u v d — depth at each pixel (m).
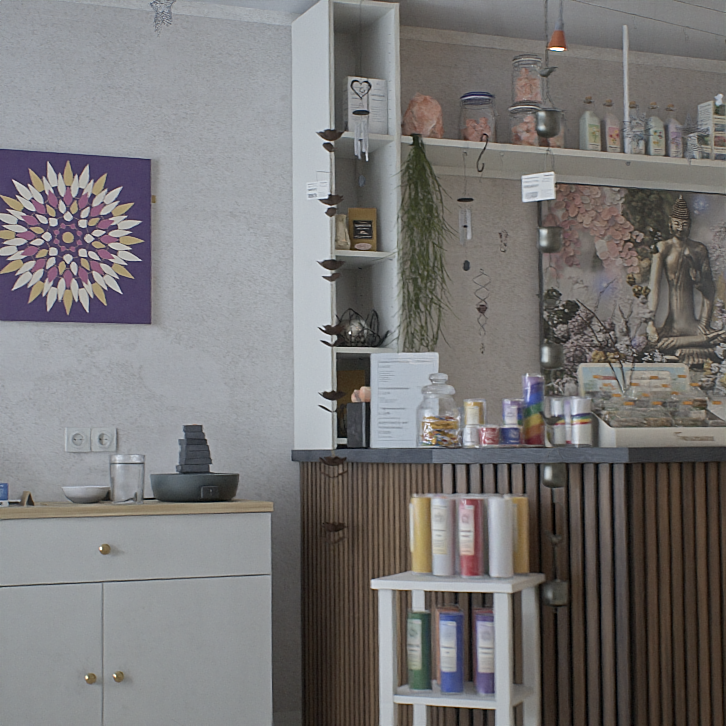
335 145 5.037
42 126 4.855
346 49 5.288
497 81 5.531
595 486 3.950
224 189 5.088
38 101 4.855
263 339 5.113
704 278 5.804
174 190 5.018
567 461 3.942
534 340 5.531
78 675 4.346
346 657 4.721
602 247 5.629
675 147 5.486
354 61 5.298
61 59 4.892
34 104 4.849
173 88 5.037
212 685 4.502
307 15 5.069
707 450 3.978
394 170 4.968
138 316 4.920
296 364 5.123
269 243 5.141
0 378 4.757
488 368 5.449
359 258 4.956
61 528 4.350
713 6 5.169
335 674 4.815
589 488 3.946
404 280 5.336
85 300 4.853
